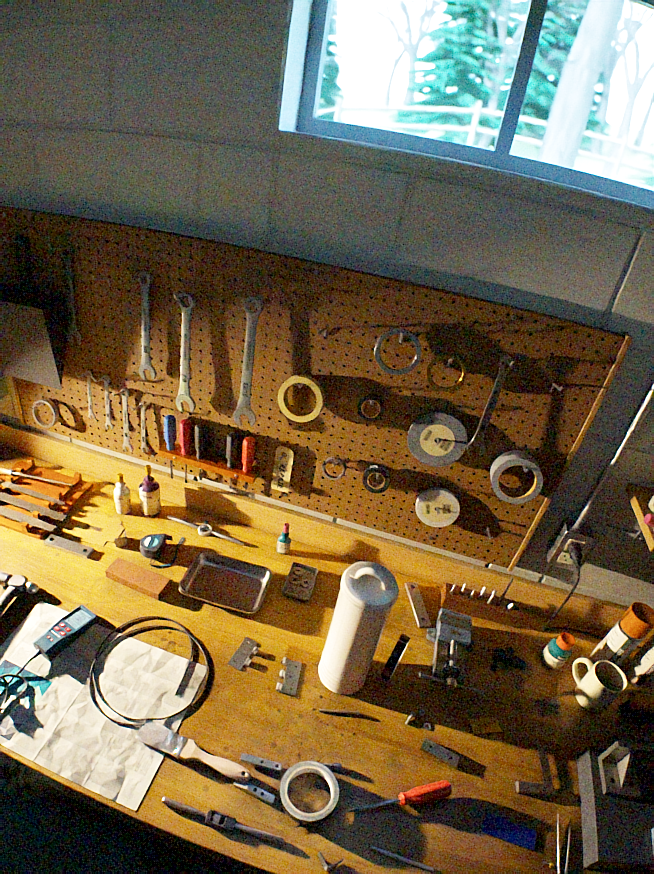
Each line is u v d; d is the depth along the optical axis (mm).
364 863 718
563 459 979
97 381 1147
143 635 1016
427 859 731
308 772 834
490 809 810
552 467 995
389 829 767
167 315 1056
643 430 928
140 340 1109
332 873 700
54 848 1273
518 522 1087
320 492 1198
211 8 752
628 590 1133
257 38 760
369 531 1256
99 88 864
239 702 928
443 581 1248
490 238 833
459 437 997
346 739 895
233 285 980
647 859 685
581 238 791
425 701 982
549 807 818
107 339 1133
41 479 1305
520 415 957
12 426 1408
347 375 1014
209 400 1144
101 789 752
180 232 979
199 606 1100
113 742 822
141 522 1291
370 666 1035
